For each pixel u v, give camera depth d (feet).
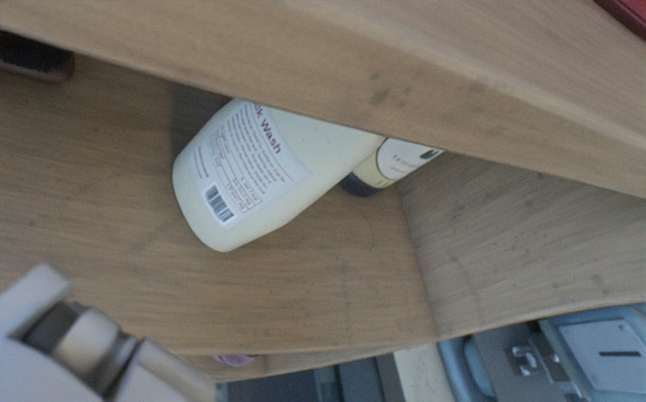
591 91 0.279
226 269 1.097
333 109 0.207
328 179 0.854
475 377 1.890
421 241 1.429
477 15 0.243
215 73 0.184
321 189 0.876
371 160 1.376
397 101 0.206
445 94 0.205
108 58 0.176
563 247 1.026
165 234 1.092
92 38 0.168
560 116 0.232
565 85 0.253
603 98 0.285
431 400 1.859
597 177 0.311
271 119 0.910
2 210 0.941
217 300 1.027
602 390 1.530
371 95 0.201
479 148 0.250
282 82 0.190
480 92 0.206
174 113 1.372
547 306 1.011
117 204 1.089
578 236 1.005
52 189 1.034
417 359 1.980
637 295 0.883
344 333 1.102
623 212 0.942
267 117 0.920
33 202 0.990
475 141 0.243
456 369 1.945
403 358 1.952
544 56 0.268
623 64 0.426
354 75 0.190
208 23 0.164
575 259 0.994
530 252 1.093
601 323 1.569
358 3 0.173
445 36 0.196
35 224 0.957
